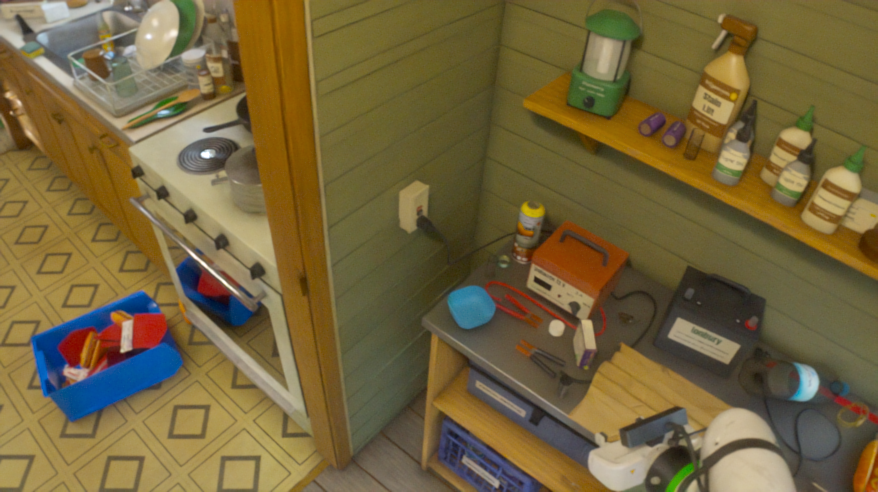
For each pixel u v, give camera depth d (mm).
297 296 1332
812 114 950
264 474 1896
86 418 1980
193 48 2058
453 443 1928
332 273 1332
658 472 852
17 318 2281
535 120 1477
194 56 1850
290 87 941
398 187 1368
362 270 1427
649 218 1402
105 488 1798
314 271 1252
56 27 2337
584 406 1198
